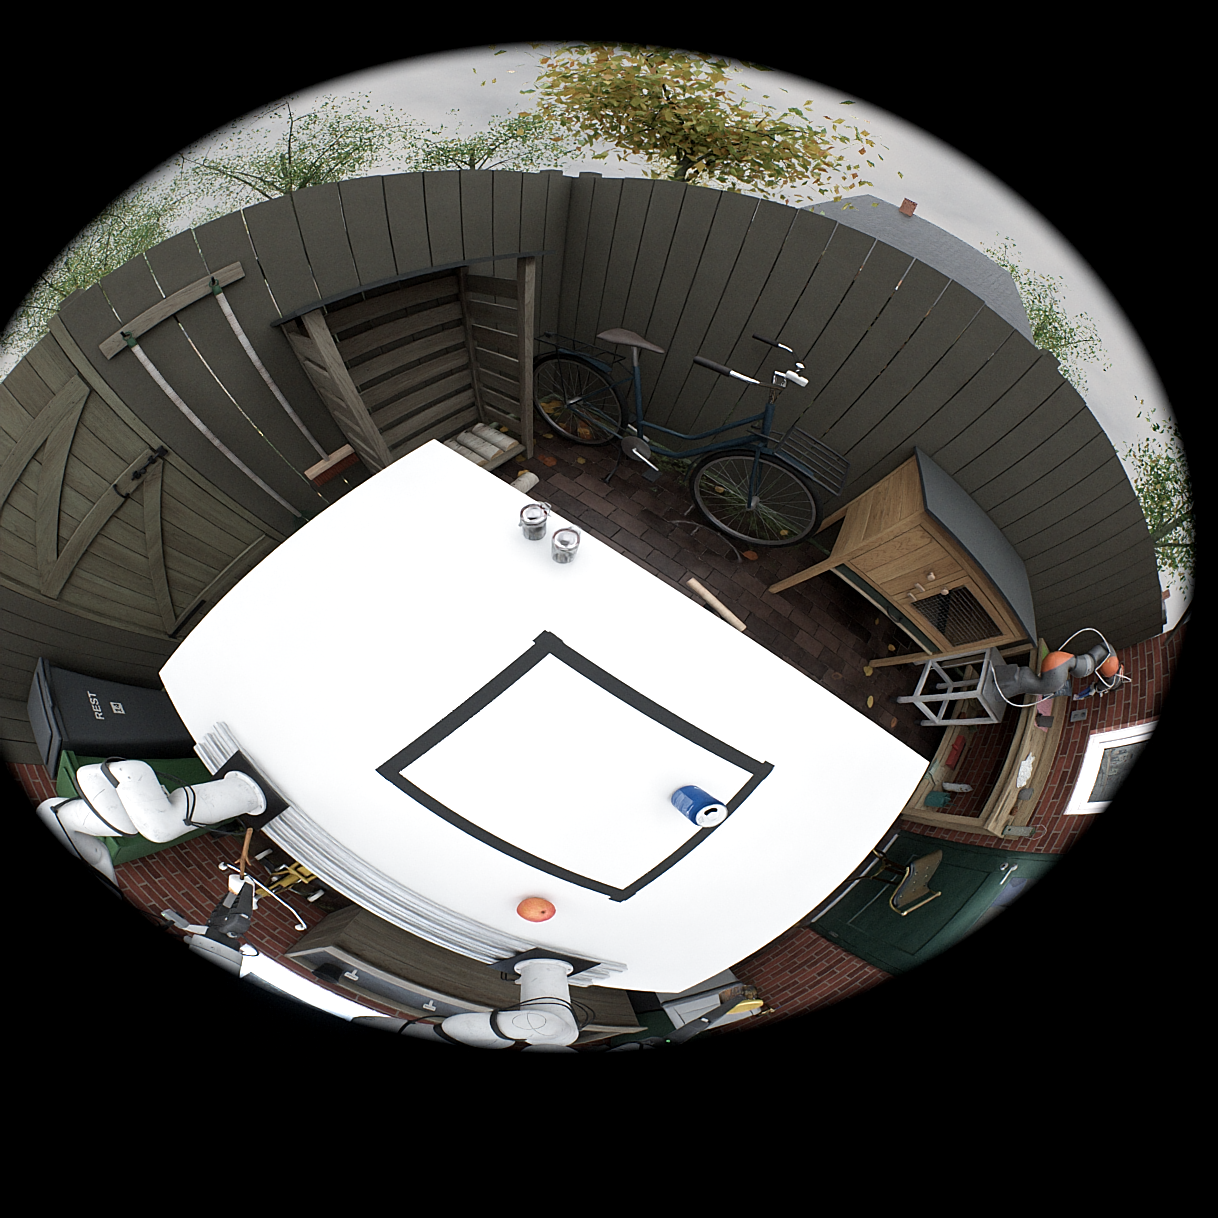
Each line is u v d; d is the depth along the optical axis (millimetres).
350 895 237
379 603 616
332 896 542
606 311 1401
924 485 746
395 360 1141
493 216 742
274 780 386
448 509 734
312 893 489
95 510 425
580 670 586
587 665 592
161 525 745
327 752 450
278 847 666
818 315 812
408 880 311
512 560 685
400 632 593
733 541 1765
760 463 1317
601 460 1977
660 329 1334
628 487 1888
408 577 649
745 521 1840
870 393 931
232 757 364
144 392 407
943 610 847
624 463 1978
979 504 822
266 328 622
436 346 1229
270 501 1178
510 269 1086
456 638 598
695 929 243
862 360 844
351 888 257
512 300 1281
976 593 686
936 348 566
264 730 443
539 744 512
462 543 695
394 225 569
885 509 997
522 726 527
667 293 1125
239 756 370
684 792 443
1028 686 508
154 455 575
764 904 271
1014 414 462
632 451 1646
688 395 1597
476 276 938
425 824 401
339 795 404
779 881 313
